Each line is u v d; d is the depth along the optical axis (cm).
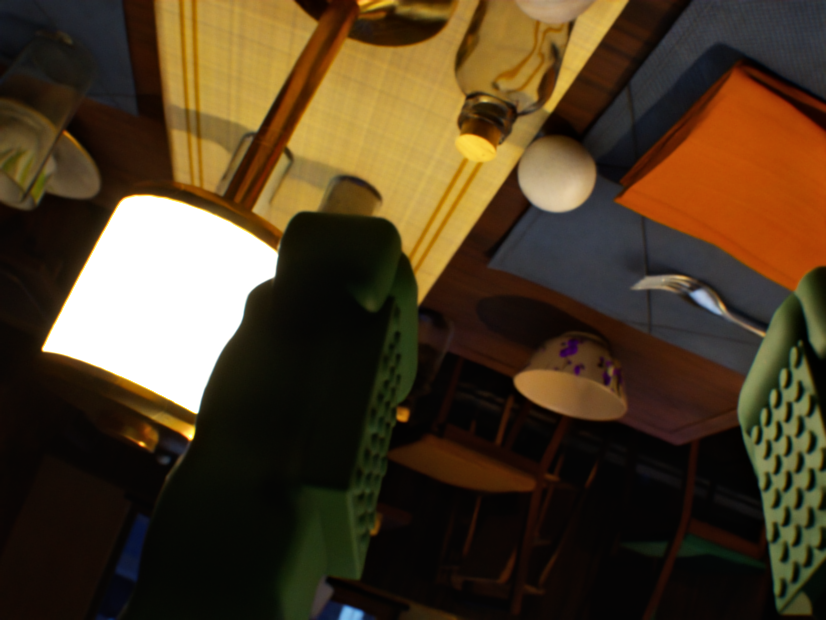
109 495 325.5
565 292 58.5
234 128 53.5
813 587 8.3
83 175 66.7
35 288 127.9
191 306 24.5
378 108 45.9
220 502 7.9
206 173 61.2
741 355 57.5
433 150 48.0
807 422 8.9
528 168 40.9
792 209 38.2
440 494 356.8
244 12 41.3
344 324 9.6
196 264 24.9
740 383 62.5
